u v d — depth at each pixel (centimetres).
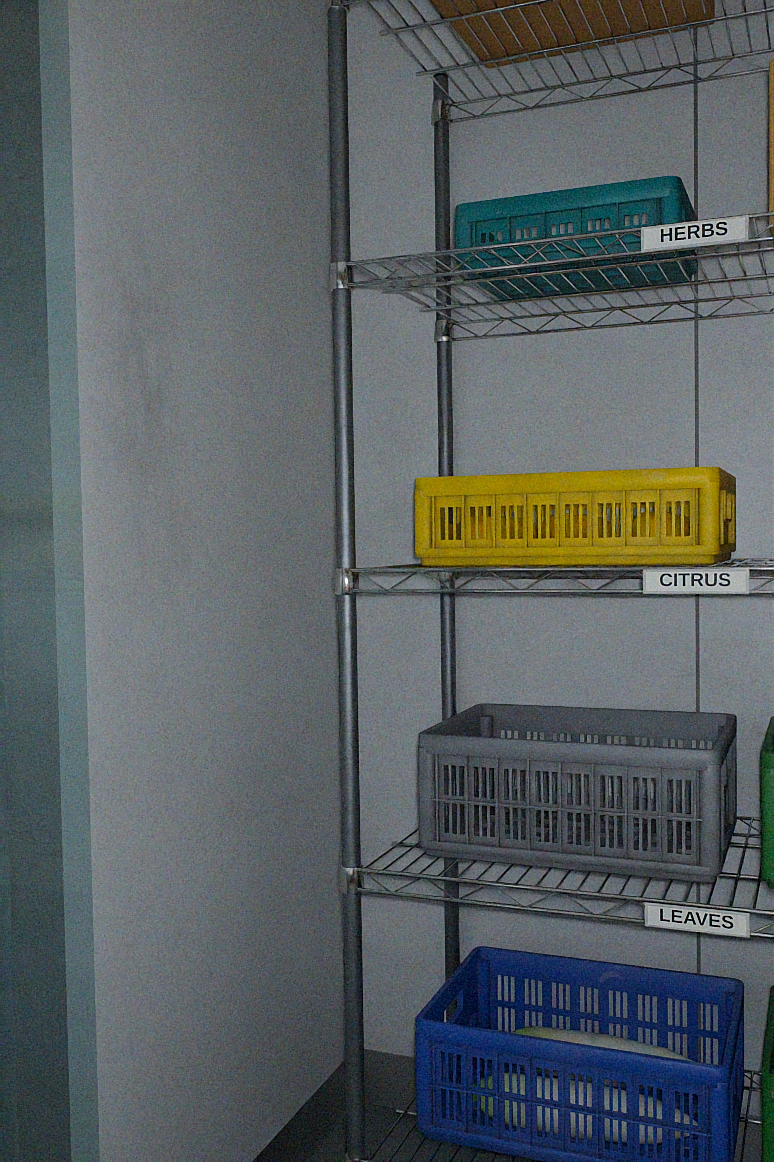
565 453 179.2
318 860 183.4
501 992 177.5
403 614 191.0
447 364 182.5
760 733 169.8
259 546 164.0
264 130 165.3
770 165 130.4
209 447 150.6
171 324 141.8
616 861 140.4
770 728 150.1
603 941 180.5
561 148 177.2
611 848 141.3
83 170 124.9
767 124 165.5
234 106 156.9
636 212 140.4
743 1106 173.3
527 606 182.7
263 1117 165.4
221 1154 153.9
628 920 133.0
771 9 149.6
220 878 153.5
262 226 164.8
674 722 165.3
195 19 147.1
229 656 155.8
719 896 173.3
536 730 173.3
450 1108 158.7
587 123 175.4
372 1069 197.2
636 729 167.5
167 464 141.0
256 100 163.0
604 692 178.6
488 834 147.4
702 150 169.1
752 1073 170.0
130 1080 133.6
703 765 135.8
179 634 143.6
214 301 151.8
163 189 140.0
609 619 177.7
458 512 166.6
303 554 177.9
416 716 191.0
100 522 127.9
